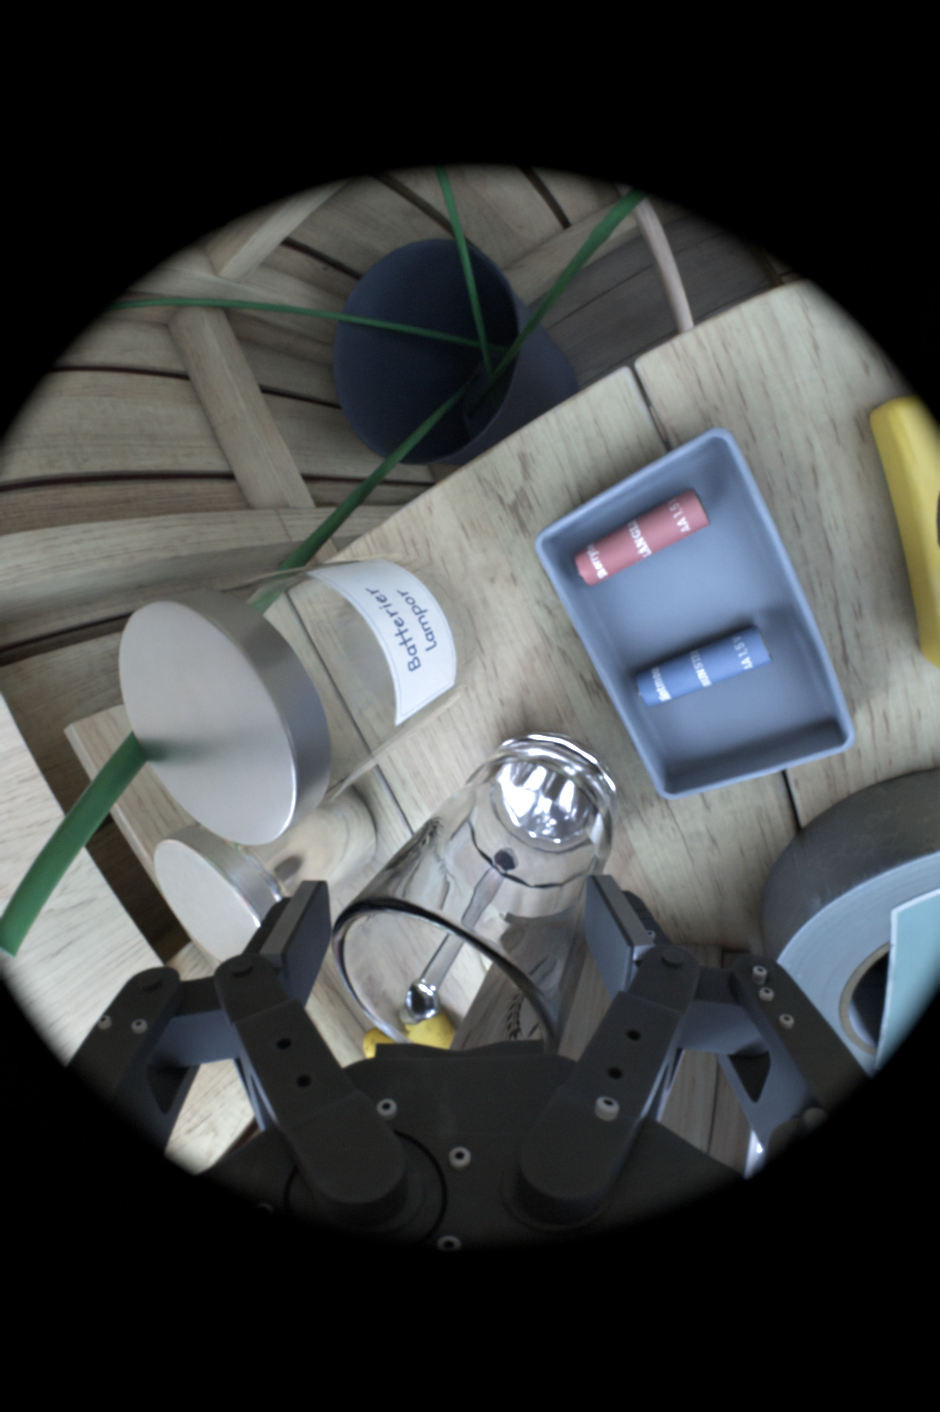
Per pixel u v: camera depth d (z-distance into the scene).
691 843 0.217
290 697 0.125
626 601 0.188
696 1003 0.094
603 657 0.187
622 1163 0.055
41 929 0.259
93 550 0.366
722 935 0.227
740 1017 0.091
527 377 0.631
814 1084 0.064
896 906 0.138
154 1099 0.073
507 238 0.750
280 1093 0.063
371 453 0.892
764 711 0.180
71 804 0.360
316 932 0.128
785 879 0.185
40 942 0.256
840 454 0.141
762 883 0.209
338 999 0.414
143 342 0.521
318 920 0.130
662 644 0.188
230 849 0.229
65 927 0.272
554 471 0.183
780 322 0.133
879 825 0.154
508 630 0.217
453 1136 0.063
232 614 0.125
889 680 0.159
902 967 0.144
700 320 0.785
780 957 0.163
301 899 0.127
